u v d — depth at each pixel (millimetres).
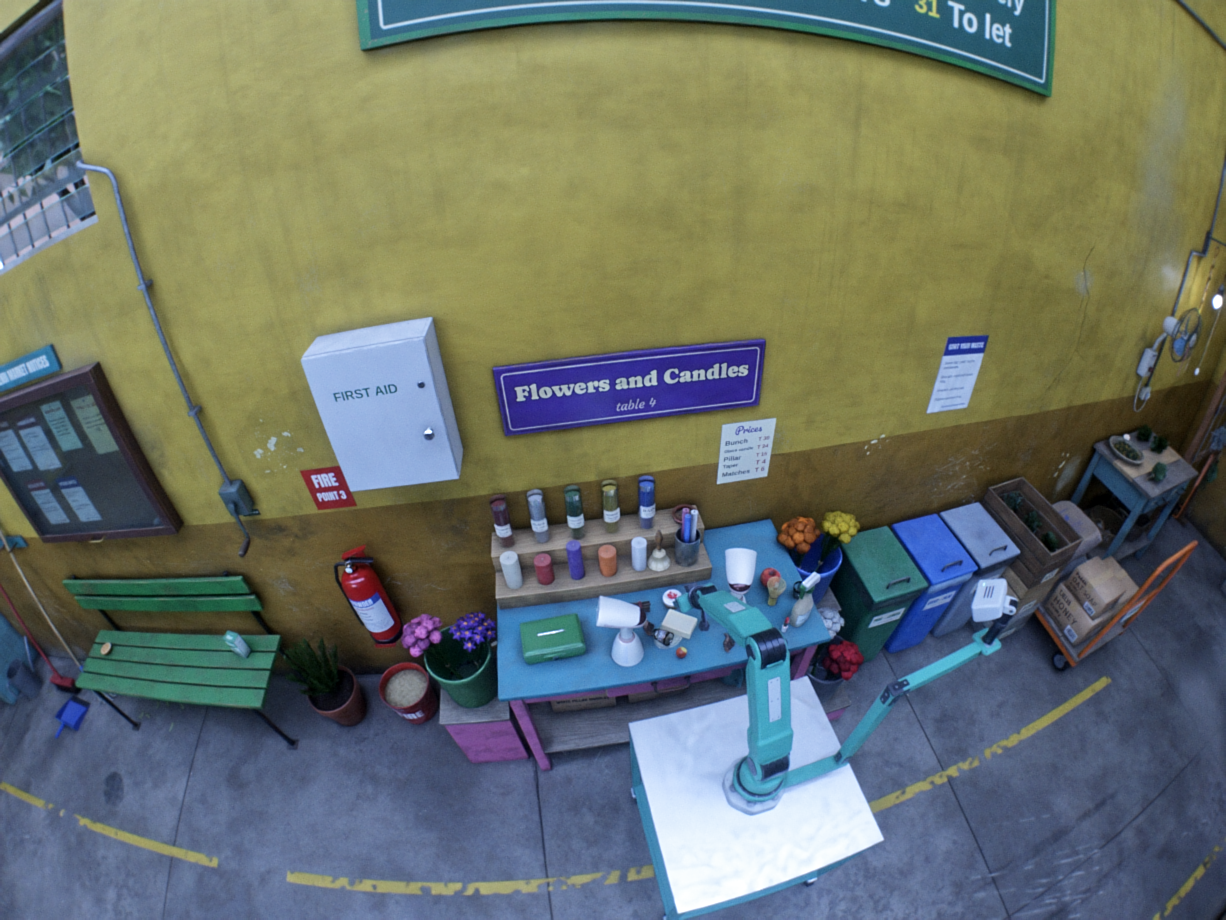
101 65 723
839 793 1146
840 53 1109
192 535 1665
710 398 1673
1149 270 1658
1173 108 1160
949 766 1743
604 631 1673
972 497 2291
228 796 1652
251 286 1222
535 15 964
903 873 1404
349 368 1273
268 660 1863
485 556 1941
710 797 1187
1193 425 2530
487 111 1106
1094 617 1770
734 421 1762
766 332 1585
